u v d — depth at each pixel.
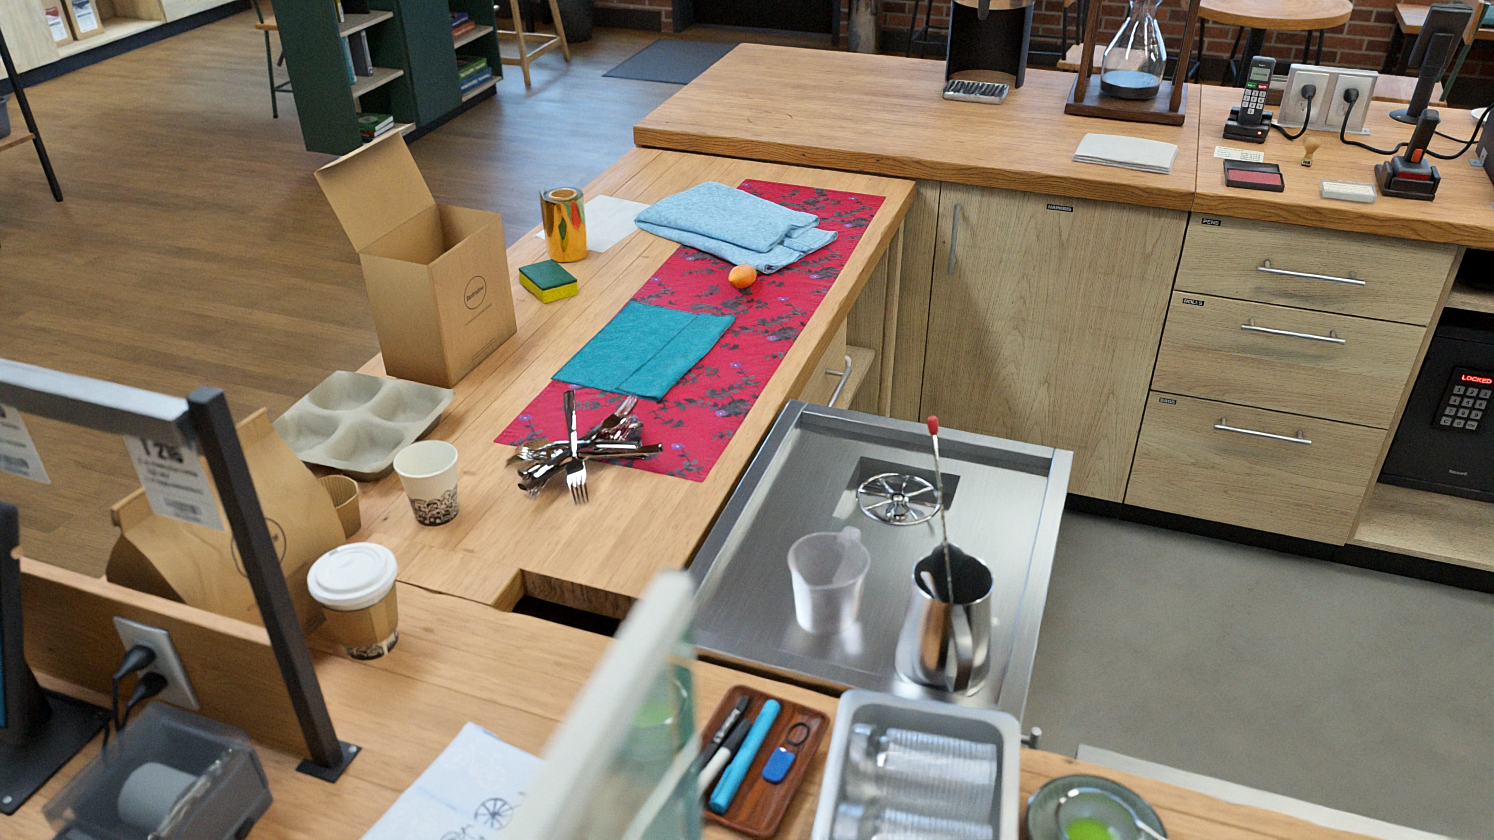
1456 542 2.543
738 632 1.288
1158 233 2.316
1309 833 0.959
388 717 1.182
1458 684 2.340
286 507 1.221
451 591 1.345
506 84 5.892
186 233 4.344
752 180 2.427
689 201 2.247
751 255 2.084
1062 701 2.317
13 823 1.075
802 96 2.753
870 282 2.513
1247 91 2.426
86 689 1.219
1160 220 2.300
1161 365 2.473
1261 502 2.569
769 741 1.144
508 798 1.086
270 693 1.085
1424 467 2.670
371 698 1.205
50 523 2.845
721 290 1.994
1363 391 2.346
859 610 1.316
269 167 4.926
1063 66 4.575
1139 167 2.320
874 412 2.701
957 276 2.528
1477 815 2.070
